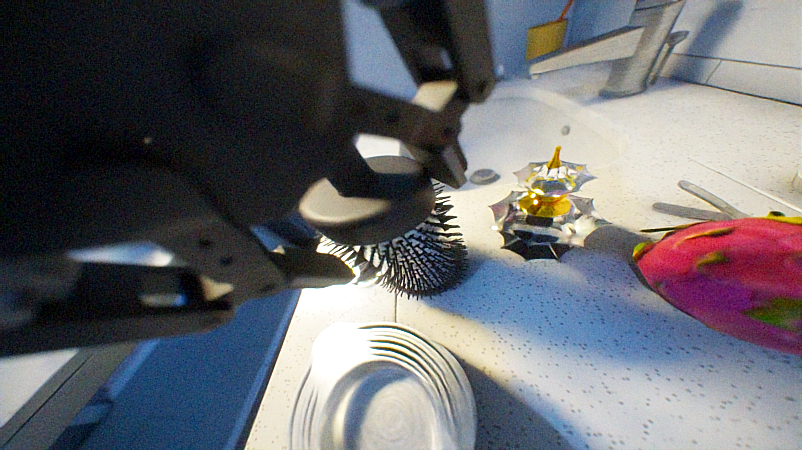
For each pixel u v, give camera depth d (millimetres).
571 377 127
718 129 236
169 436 859
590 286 159
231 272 55
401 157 122
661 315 136
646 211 189
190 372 1036
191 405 923
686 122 257
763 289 73
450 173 95
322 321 196
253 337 1082
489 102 553
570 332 142
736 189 182
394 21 59
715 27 277
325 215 100
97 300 52
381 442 101
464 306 172
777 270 73
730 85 279
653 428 106
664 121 269
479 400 130
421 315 176
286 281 78
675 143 238
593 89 381
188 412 906
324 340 133
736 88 274
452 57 59
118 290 57
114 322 51
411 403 108
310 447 97
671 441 102
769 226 98
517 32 529
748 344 118
